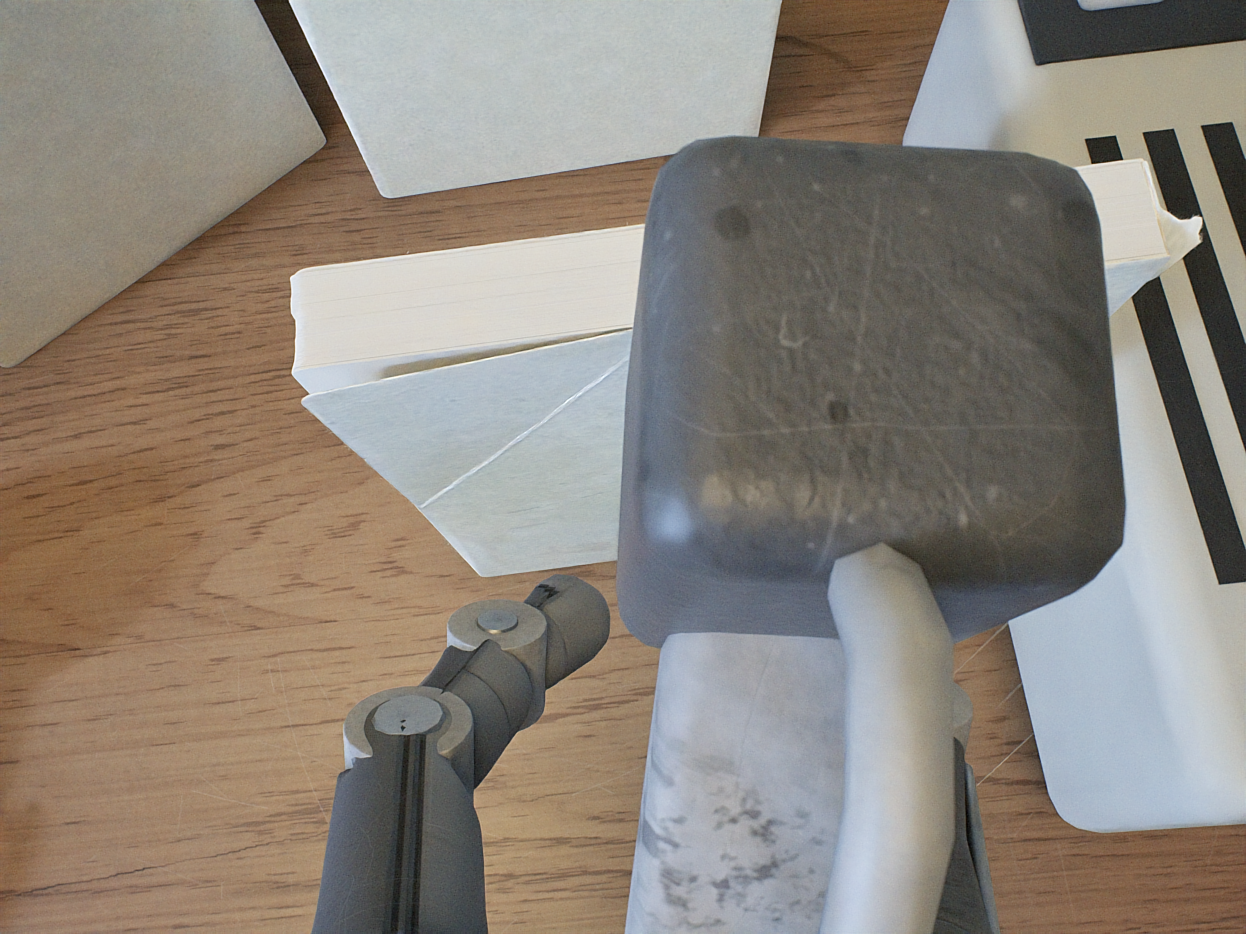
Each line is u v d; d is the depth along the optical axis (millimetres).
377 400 189
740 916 57
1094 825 301
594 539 344
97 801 368
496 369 186
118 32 326
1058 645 299
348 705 373
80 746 373
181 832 364
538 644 164
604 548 360
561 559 369
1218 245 272
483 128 388
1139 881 351
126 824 366
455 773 135
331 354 182
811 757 53
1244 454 253
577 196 422
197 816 366
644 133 408
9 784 370
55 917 359
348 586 384
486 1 327
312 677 376
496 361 182
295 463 397
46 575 389
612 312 183
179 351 410
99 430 403
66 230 374
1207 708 235
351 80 352
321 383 189
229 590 385
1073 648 289
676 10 344
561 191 423
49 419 404
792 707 52
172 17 335
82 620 384
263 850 362
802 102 429
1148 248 182
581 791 364
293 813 365
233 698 375
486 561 356
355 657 378
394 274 186
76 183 361
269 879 360
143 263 413
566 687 373
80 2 310
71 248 382
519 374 191
